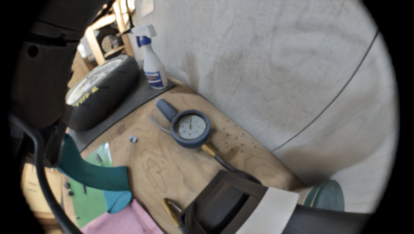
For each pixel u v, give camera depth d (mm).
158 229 94
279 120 147
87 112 170
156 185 156
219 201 54
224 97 237
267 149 207
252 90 164
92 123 201
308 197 72
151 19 256
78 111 146
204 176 173
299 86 92
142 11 254
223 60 174
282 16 56
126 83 275
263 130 191
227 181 65
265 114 168
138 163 180
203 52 198
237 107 221
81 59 1218
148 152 199
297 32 56
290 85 103
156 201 135
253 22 88
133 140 206
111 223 70
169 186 157
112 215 83
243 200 50
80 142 179
